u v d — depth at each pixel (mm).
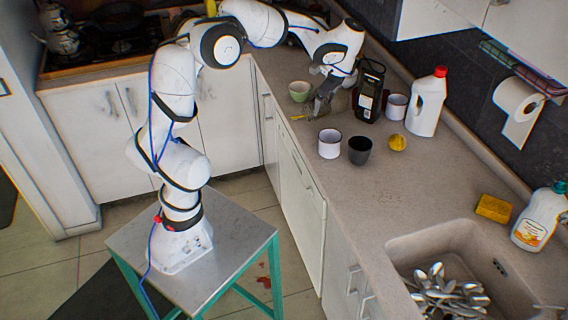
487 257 1232
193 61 988
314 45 1220
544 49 758
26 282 2142
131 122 2124
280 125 1838
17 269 2200
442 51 1559
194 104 1069
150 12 2337
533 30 771
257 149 2531
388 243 1220
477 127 1469
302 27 1222
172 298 1160
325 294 1798
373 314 1234
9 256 2262
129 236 1321
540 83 1069
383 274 1133
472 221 1262
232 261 1247
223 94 2191
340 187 1375
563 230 1180
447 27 1319
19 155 1921
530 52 790
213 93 2167
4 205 2532
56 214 2225
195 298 1159
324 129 1478
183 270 1227
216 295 1188
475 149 1478
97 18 2152
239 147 2473
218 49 936
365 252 1186
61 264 2221
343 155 1491
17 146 1888
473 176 1402
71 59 1955
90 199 2334
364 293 1177
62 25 1823
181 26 1031
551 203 1044
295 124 1628
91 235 2361
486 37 1323
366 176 1411
